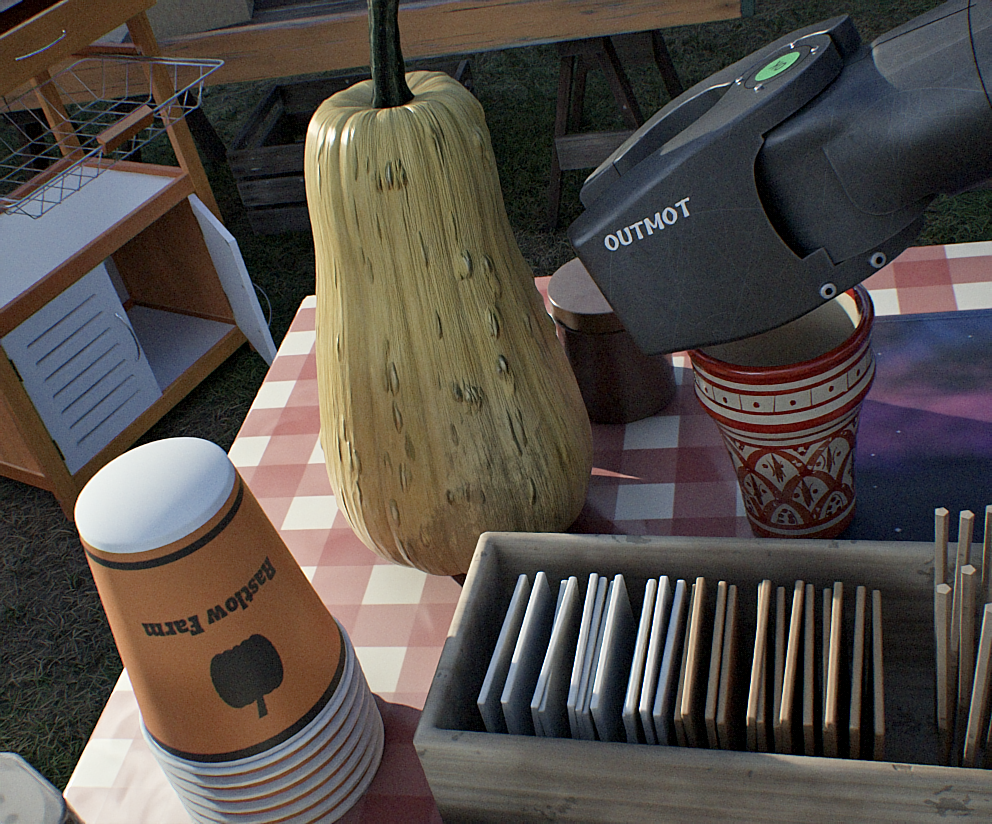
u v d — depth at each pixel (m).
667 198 0.459
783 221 0.471
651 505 0.626
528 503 0.560
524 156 2.947
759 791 0.418
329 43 2.390
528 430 0.550
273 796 0.497
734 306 0.478
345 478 0.569
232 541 0.445
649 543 0.501
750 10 2.218
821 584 0.491
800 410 0.514
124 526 0.436
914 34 0.436
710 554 0.495
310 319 0.831
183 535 0.431
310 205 0.518
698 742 0.449
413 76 0.521
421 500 0.553
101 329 2.177
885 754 0.481
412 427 0.539
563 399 0.566
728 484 0.627
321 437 0.592
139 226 2.201
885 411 0.645
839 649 0.447
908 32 0.439
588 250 0.481
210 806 0.500
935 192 0.448
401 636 0.591
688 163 0.452
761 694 0.437
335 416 0.556
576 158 2.503
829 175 0.450
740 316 0.480
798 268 0.470
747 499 0.582
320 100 3.053
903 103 0.432
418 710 0.554
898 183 0.445
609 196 0.480
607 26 2.279
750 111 0.445
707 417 0.671
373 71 0.497
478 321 0.524
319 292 0.542
